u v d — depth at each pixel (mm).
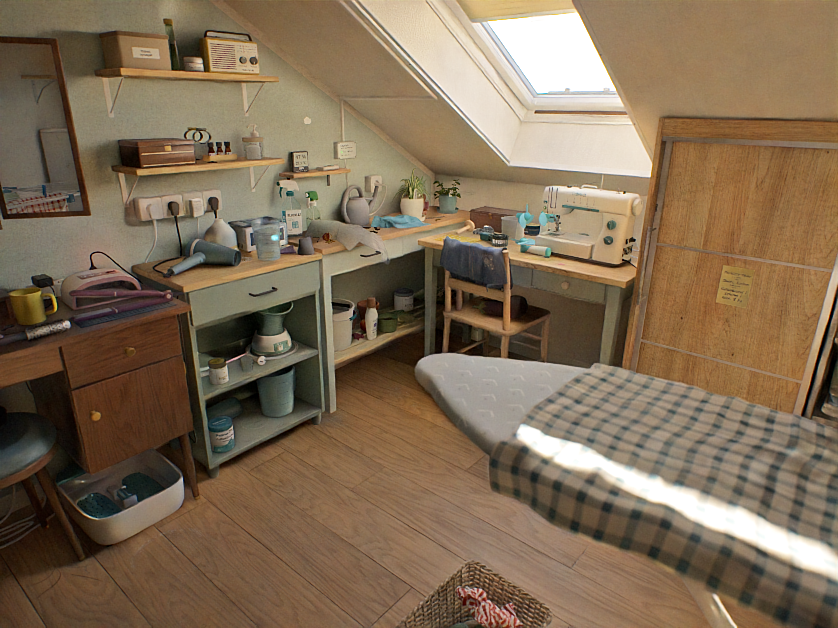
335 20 1997
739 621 1589
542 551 1832
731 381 1992
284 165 2522
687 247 1970
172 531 1901
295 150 2549
